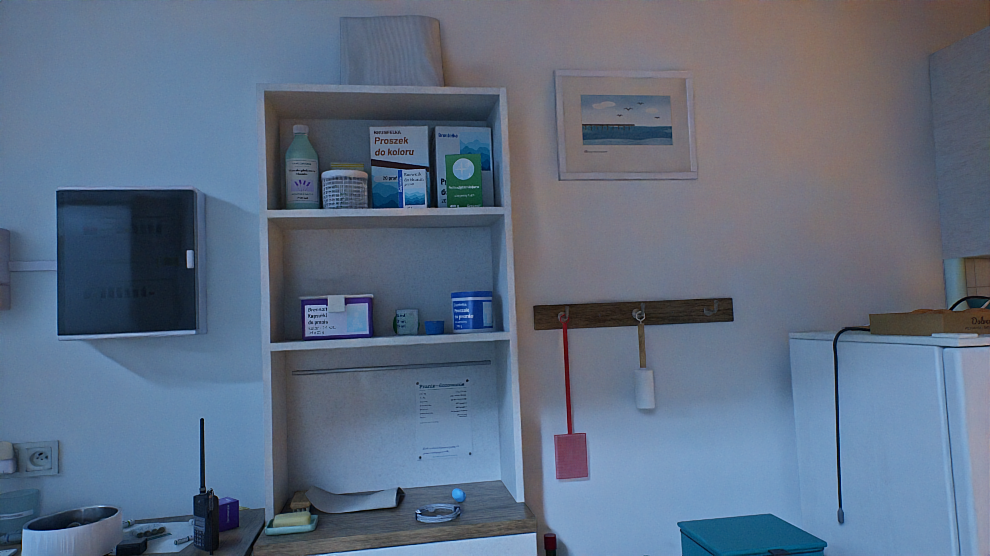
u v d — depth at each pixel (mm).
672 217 1940
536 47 1902
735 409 1937
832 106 2048
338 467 1736
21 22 1683
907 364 1492
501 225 1671
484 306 1666
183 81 1738
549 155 1890
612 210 1911
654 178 1914
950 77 2032
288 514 1467
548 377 1851
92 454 1650
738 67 2003
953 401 1378
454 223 1753
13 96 1670
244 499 1702
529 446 1831
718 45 1997
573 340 1869
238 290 1729
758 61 2015
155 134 1718
